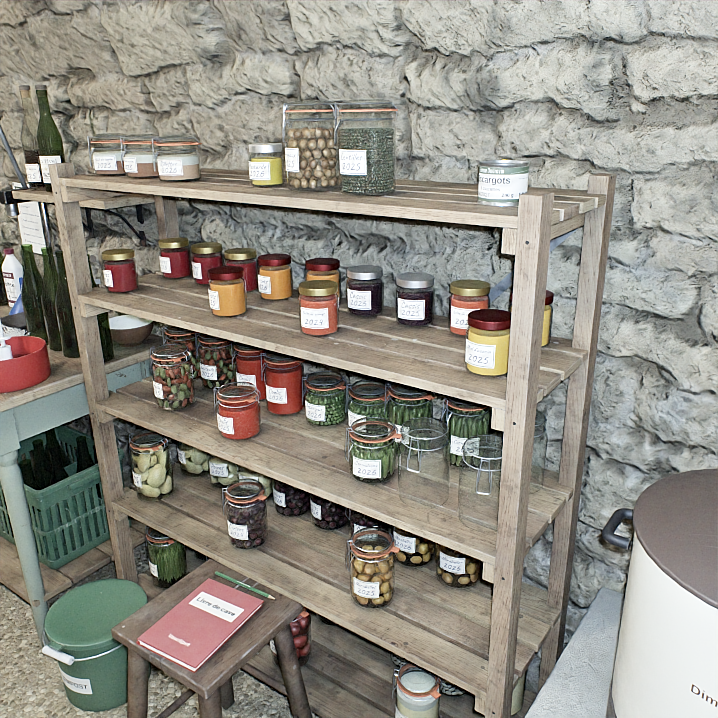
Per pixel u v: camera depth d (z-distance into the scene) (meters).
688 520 0.913
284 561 1.644
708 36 1.015
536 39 1.154
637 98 1.125
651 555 0.871
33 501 1.958
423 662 1.333
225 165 1.750
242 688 1.827
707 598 0.792
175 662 1.312
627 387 1.316
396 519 1.263
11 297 2.408
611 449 1.357
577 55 1.132
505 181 1.033
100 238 2.211
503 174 1.030
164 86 1.740
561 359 1.210
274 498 1.802
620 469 1.374
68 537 2.035
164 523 1.786
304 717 1.554
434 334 1.351
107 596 1.837
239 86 1.581
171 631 1.370
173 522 1.790
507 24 1.154
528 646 1.379
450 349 1.280
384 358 1.230
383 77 1.367
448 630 1.408
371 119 1.125
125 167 1.522
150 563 1.974
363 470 1.358
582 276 1.217
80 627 1.729
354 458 1.363
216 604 1.442
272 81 1.527
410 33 1.303
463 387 1.100
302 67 1.480
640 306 1.235
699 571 0.828
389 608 1.474
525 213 0.944
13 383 1.700
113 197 1.867
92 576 2.273
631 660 0.953
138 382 1.908
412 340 1.325
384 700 1.612
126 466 2.509
